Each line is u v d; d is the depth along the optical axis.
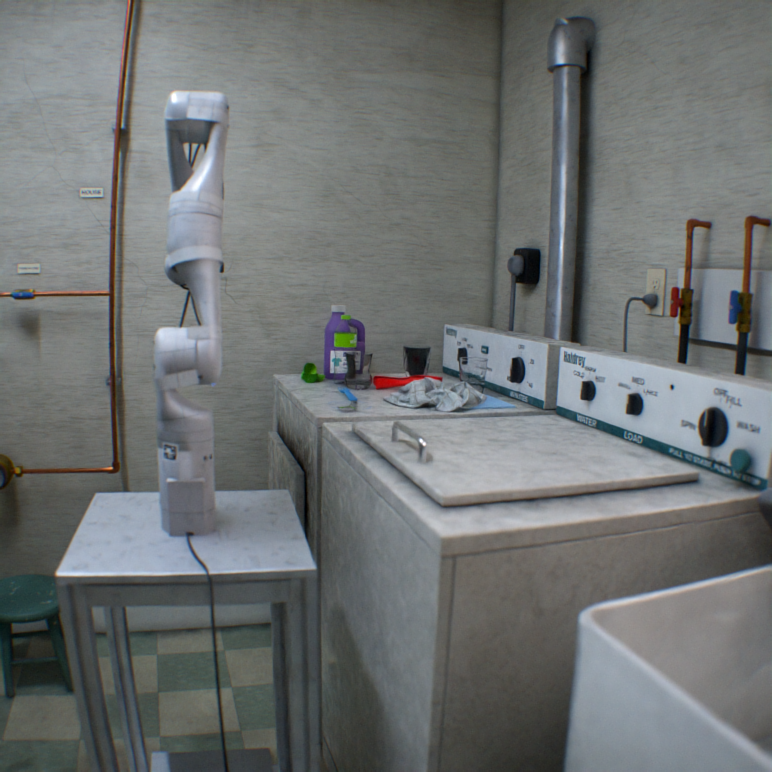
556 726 0.956
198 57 2.012
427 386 1.776
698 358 1.484
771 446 1.014
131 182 2.016
